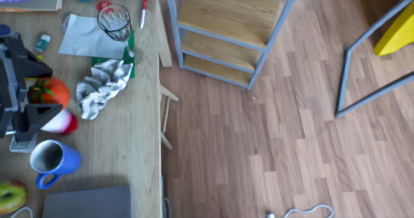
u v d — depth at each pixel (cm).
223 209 128.3
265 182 132.9
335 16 170.0
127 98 71.0
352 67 156.6
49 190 62.5
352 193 131.0
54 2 80.2
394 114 146.0
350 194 130.8
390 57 159.0
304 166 135.8
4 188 57.0
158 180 63.4
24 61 32.2
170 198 130.1
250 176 133.9
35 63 33.4
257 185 132.4
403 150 138.9
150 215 60.6
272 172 134.7
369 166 135.8
